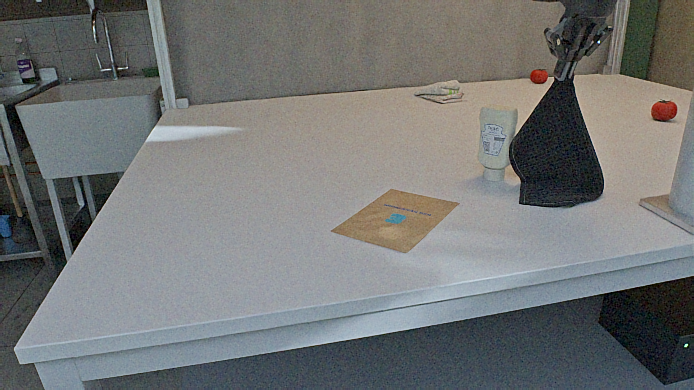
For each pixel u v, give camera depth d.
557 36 0.747
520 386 1.305
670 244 0.695
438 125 1.342
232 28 1.667
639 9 2.347
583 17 0.739
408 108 1.543
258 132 1.351
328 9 1.716
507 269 0.655
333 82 1.820
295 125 1.404
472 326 1.551
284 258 0.708
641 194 0.863
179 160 1.151
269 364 1.428
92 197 2.578
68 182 2.676
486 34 1.854
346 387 1.333
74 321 0.584
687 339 1.216
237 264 0.697
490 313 0.676
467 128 1.304
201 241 0.766
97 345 0.558
